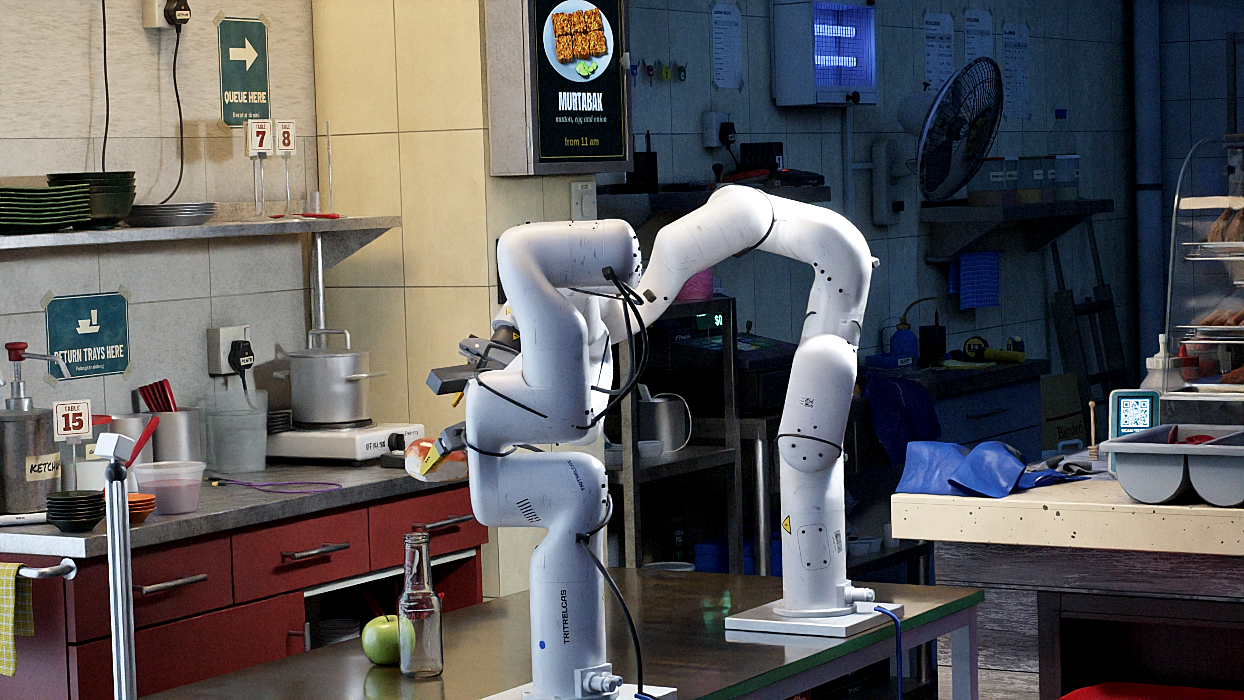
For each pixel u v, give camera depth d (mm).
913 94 7253
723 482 5882
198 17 4871
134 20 4722
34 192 4178
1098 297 8662
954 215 7539
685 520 6441
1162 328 9026
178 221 4531
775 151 6560
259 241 5029
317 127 5174
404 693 3490
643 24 6251
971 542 4356
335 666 3701
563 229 3284
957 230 7612
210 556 4277
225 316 4944
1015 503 4308
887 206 7303
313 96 5168
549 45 4989
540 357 3250
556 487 3280
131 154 4718
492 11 4957
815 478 3893
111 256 4675
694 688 3463
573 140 5065
